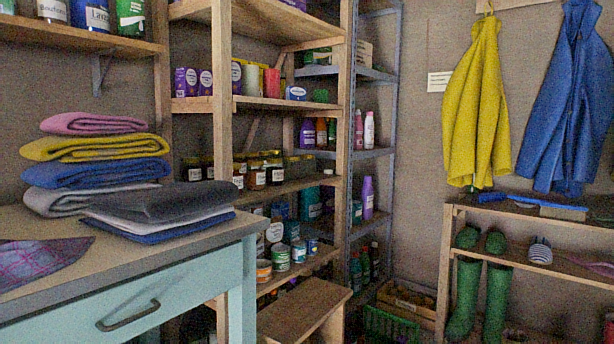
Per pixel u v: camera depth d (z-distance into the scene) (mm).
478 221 1857
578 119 1481
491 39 1632
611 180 1500
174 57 1289
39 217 820
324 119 2144
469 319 1662
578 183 1507
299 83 1910
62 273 527
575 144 1471
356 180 2320
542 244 1521
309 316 1065
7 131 919
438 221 1994
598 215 1345
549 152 1498
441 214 1979
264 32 1490
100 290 567
